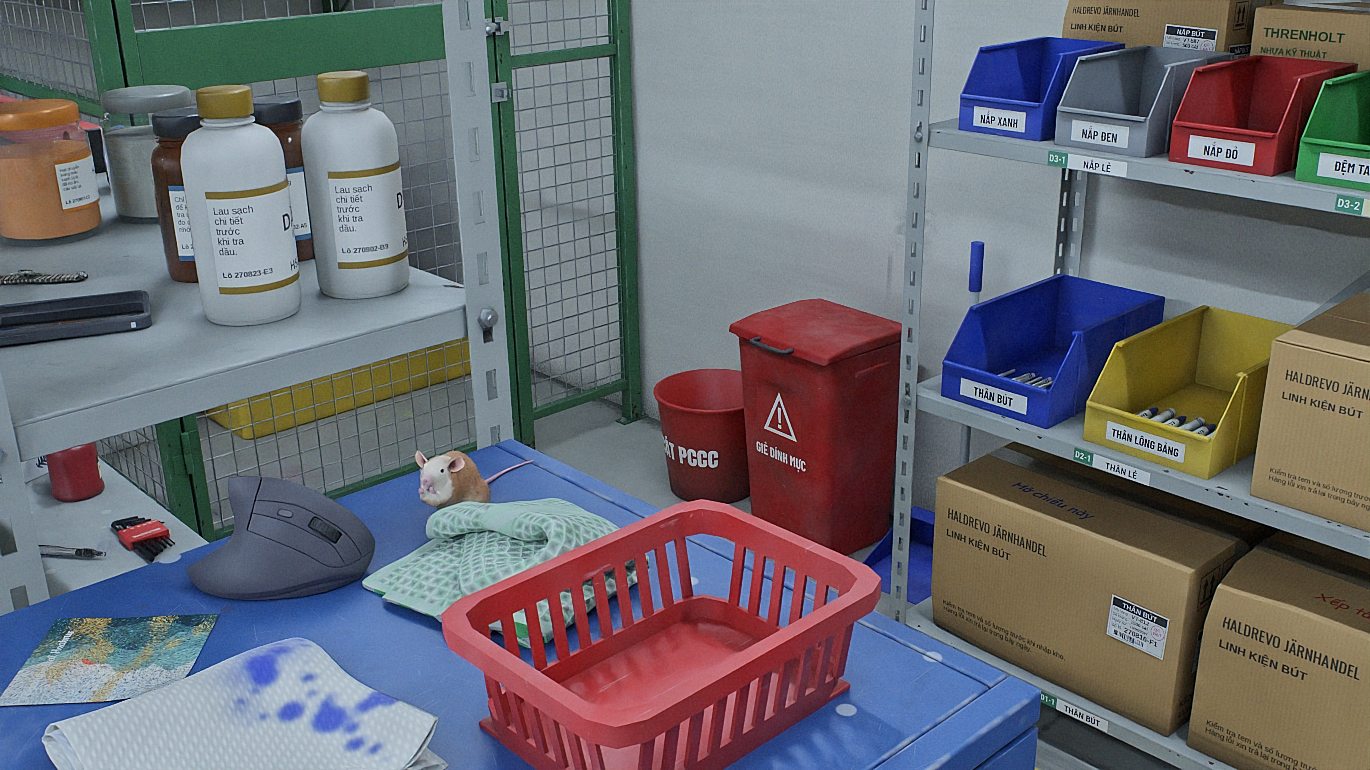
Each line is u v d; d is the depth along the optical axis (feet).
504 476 3.320
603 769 2.054
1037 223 8.669
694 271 11.274
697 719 2.103
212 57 8.659
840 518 9.500
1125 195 8.155
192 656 2.569
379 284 3.575
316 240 3.559
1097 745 7.565
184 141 3.306
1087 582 7.105
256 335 3.309
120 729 2.256
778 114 10.103
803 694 2.319
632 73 11.206
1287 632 6.318
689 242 11.226
